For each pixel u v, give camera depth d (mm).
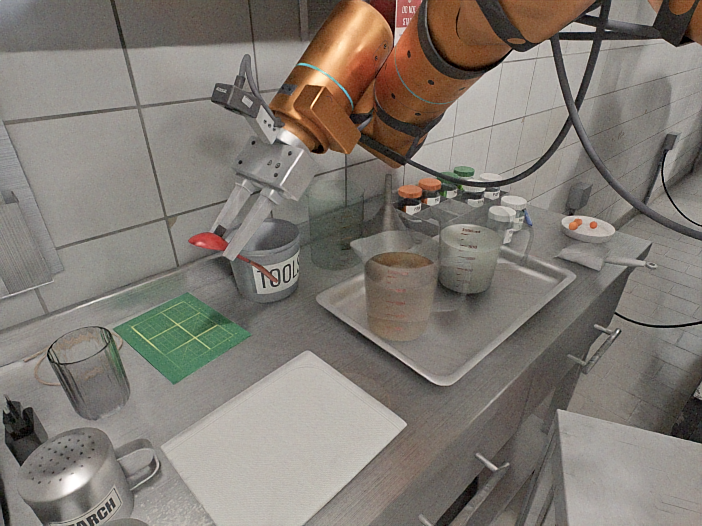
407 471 457
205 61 643
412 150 624
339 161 907
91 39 538
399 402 539
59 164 565
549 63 1371
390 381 570
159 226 691
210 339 639
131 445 410
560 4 300
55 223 588
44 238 575
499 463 1172
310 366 580
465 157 1241
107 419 516
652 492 467
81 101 556
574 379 1118
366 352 619
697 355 1835
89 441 381
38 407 532
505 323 675
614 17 1576
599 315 850
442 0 396
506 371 586
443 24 403
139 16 564
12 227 505
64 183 577
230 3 636
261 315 695
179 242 725
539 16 316
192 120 663
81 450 372
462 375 542
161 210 683
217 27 636
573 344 783
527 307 712
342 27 546
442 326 669
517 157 1467
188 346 626
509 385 567
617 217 2757
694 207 3251
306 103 509
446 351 619
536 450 1207
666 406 1593
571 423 546
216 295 745
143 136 623
